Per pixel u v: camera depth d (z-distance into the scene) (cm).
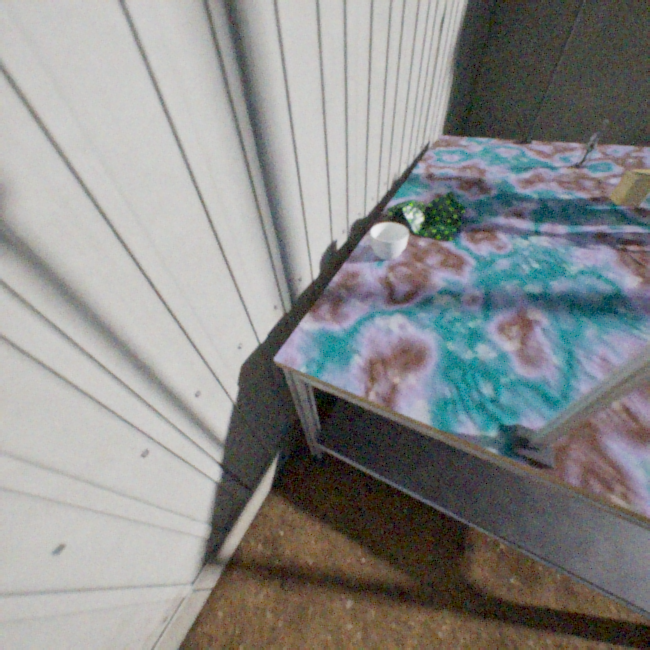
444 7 125.5
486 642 84.9
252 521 109.8
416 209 100.7
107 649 61.2
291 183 67.6
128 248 39.0
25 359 33.4
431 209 104.4
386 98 99.0
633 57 216.8
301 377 70.4
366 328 72.7
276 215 66.3
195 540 79.2
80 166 31.7
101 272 37.5
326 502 112.4
